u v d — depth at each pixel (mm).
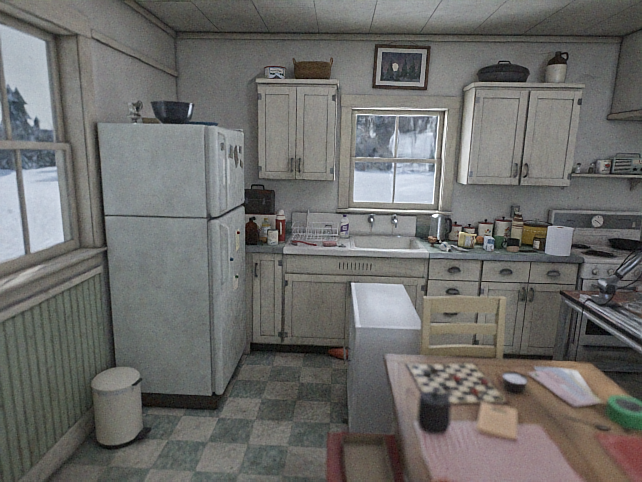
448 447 1306
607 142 3593
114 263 2571
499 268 3239
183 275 2564
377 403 2258
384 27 3329
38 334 2038
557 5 2765
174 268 2558
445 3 2778
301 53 3575
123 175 2463
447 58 3526
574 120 3269
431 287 3294
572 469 1228
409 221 3770
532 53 3487
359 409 2270
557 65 3301
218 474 2199
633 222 3625
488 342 3367
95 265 2520
